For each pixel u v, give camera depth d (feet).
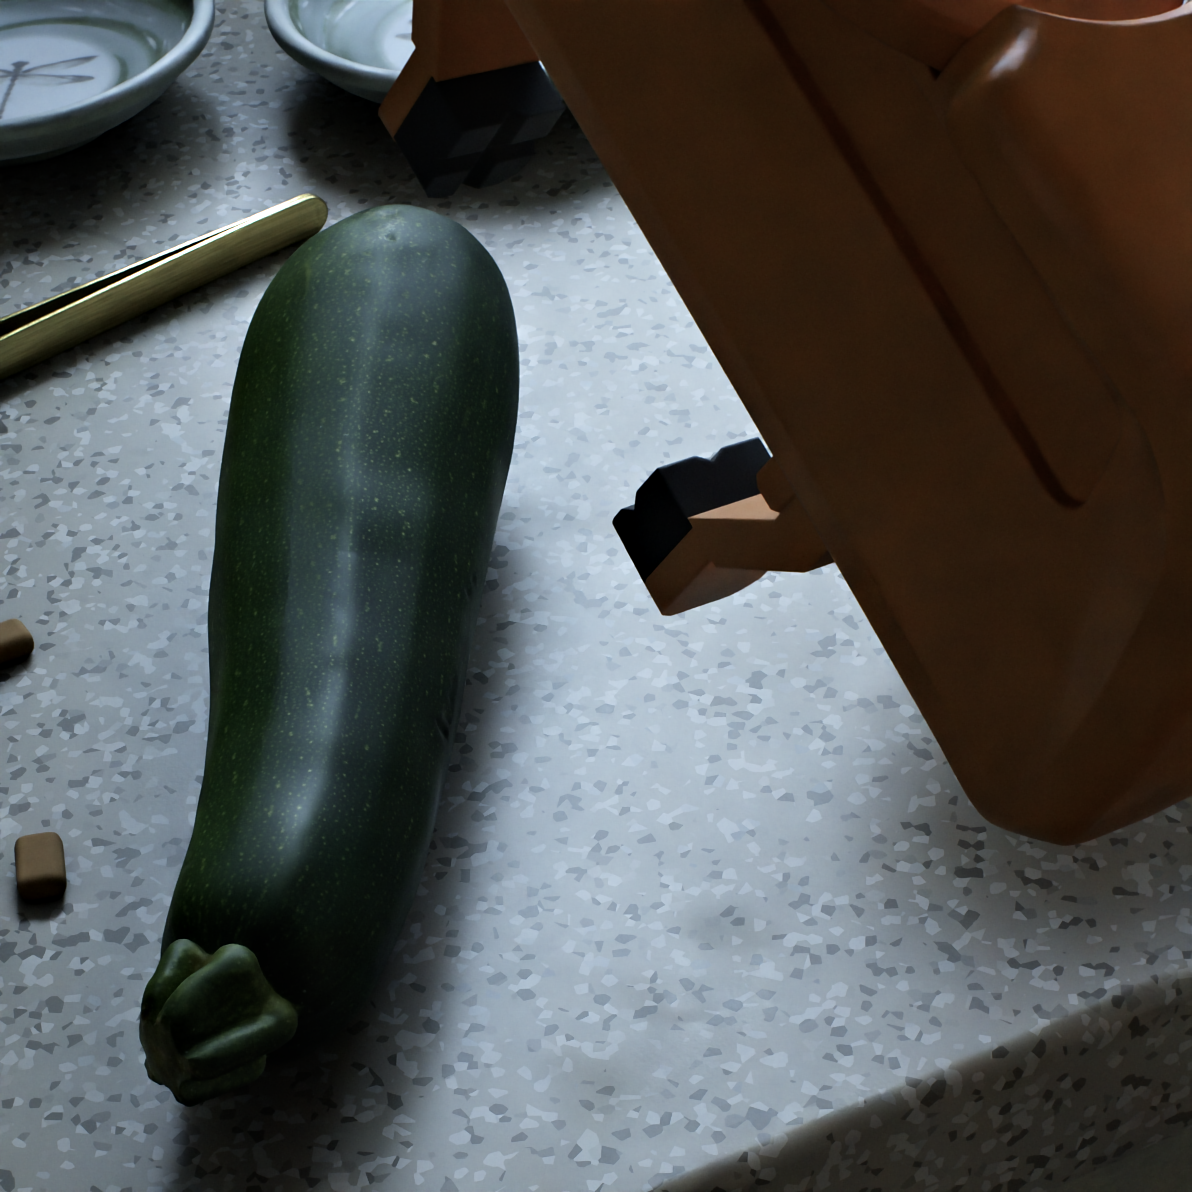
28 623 1.819
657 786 1.671
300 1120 1.505
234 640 1.608
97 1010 1.572
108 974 1.591
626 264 2.072
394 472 1.663
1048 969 1.546
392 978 1.575
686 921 1.591
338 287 1.747
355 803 1.509
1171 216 0.998
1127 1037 1.535
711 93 1.160
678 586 1.323
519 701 1.733
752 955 1.569
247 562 1.638
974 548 1.120
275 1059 1.486
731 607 1.784
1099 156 0.997
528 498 1.877
